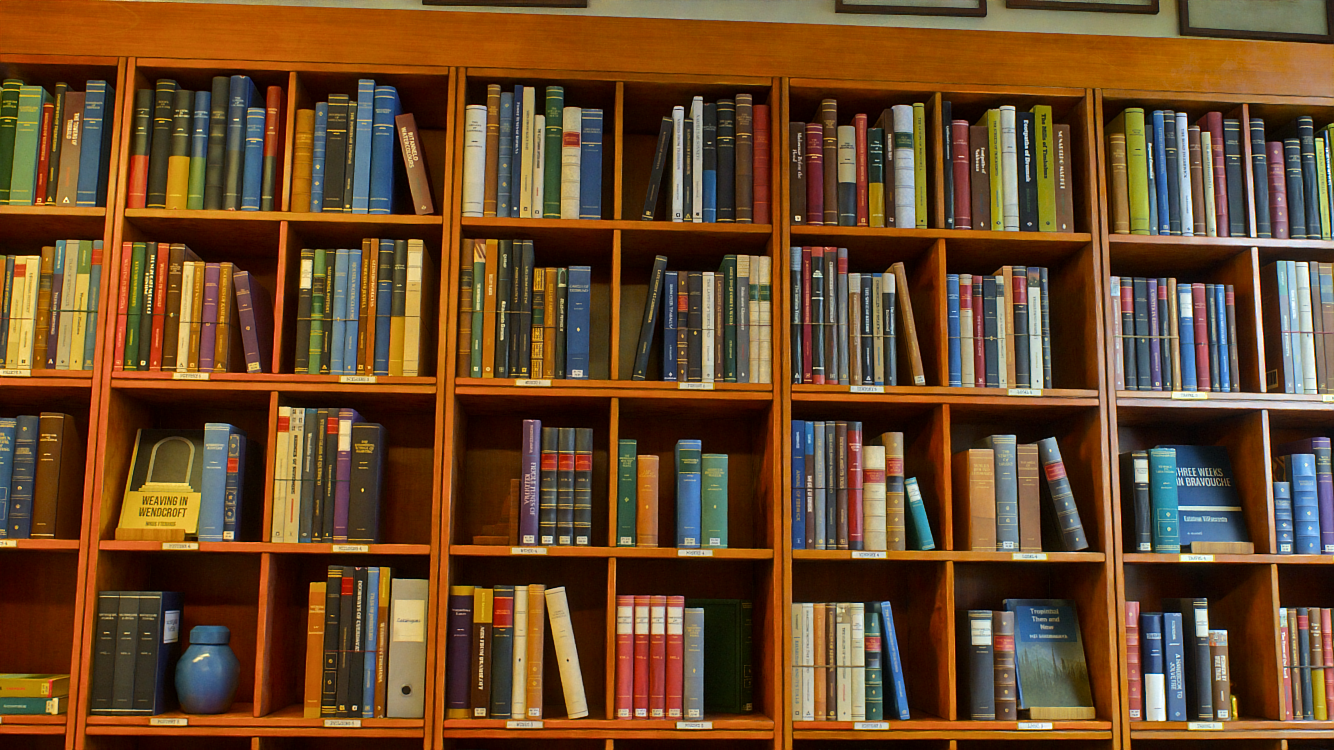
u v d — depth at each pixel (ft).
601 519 10.103
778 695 8.860
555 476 9.060
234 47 9.356
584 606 9.992
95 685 8.655
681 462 9.127
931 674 9.390
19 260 9.033
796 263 9.377
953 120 9.650
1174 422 10.174
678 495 9.121
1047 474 9.262
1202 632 9.138
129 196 9.167
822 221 9.459
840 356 9.296
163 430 9.375
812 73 9.586
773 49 9.597
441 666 8.754
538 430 9.072
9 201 9.094
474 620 8.859
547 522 8.995
